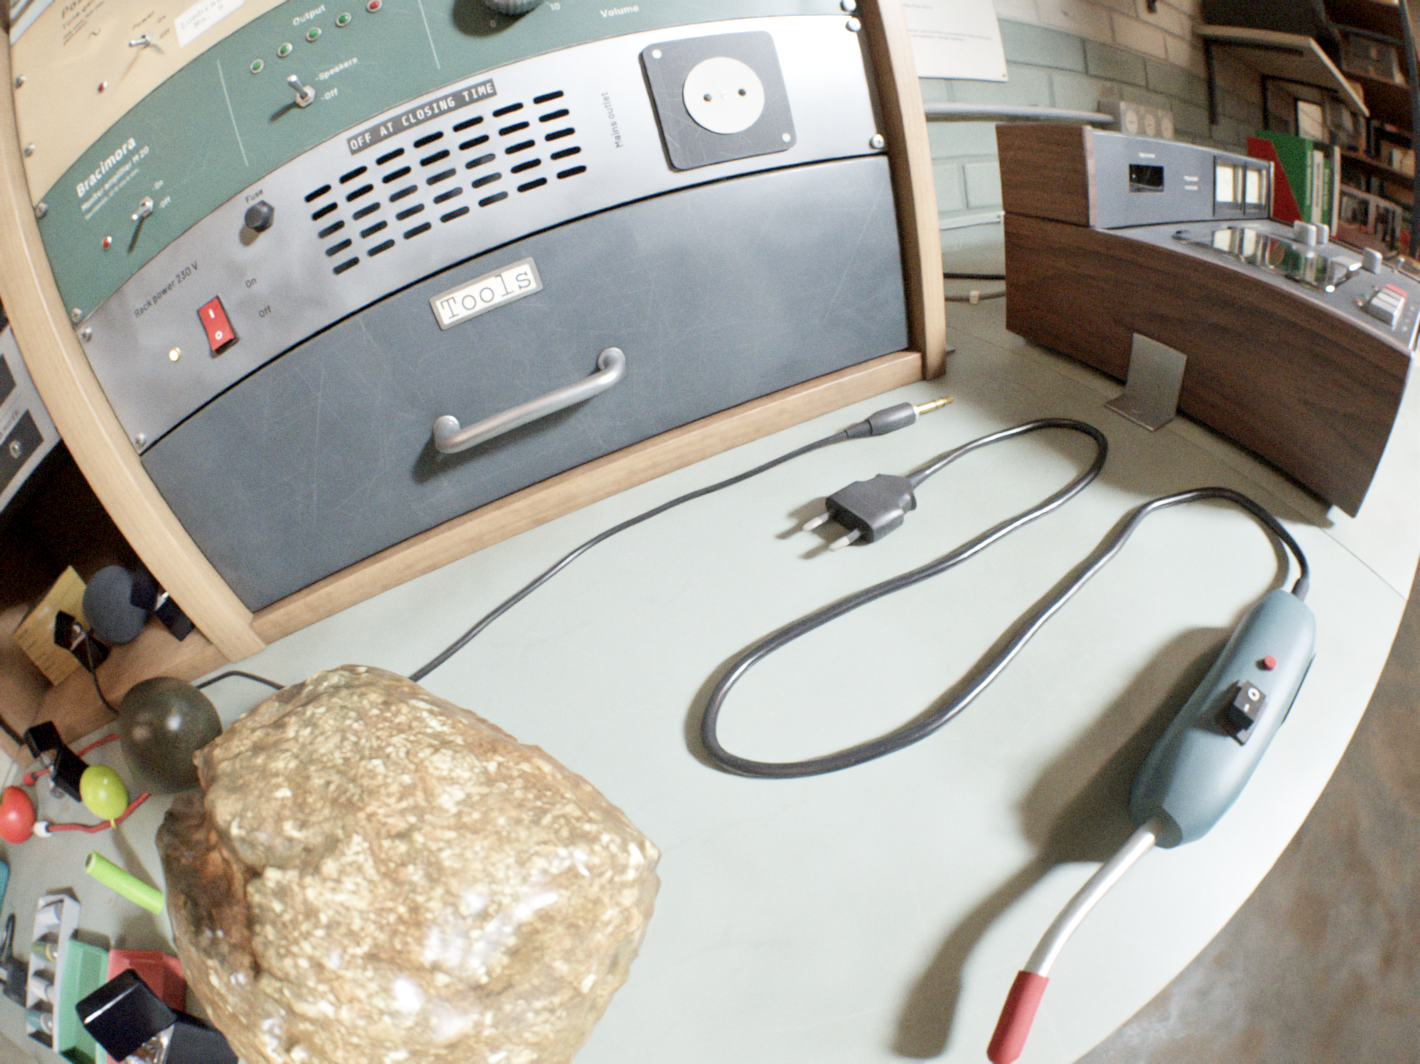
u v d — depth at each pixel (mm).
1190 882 88
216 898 68
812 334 306
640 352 279
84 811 168
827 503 250
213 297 177
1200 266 186
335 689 131
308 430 232
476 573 285
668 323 275
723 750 167
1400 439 161
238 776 87
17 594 265
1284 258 224
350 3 127
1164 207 262
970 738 152
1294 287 153
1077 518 212
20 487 159
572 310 254
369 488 262
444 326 234
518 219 222
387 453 257
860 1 199
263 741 102
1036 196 273
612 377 250
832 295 296
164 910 122
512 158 205
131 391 174
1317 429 150
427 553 289
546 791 116
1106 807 118
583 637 229
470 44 164
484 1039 68
